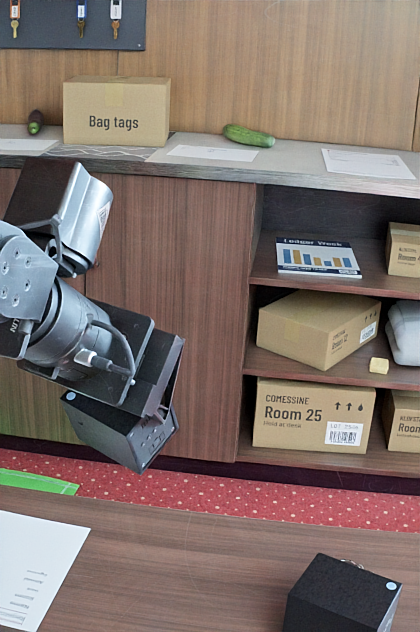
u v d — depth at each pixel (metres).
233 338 1.839
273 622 0.618
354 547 0.714
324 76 1.963
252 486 2.049
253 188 1.682
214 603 0.637
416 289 1.770
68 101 1.791
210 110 2.044
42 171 0.493
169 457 2.080
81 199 0.501
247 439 2.075
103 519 0.739
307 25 1.914
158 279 1.803
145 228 1.755
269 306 1.990
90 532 0.719
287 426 2.007
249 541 0.719
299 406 1.980
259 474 2.063
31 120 1.958
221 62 1.986
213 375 1.888
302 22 1.912
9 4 1.973
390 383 1.853
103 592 0.642
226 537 0.723
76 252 0.502
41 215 0.481
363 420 1.982
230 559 0.693
